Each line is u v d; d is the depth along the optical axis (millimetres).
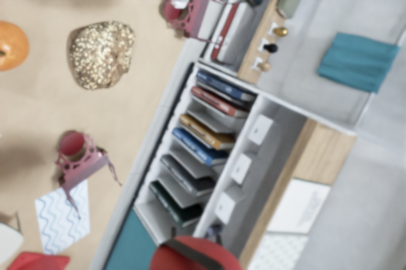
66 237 439
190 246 167
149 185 1787
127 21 369
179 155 1785
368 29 1314
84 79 327
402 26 1217
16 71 293
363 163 1200
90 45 308
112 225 1846
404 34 1136
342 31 1400
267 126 1321
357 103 1272
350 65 1259
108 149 434
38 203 376
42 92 322
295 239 1200
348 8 1406
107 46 317
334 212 1234
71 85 346
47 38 303
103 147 425
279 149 1491
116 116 420
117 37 330
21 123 318
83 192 429
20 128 320
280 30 1500
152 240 1583
